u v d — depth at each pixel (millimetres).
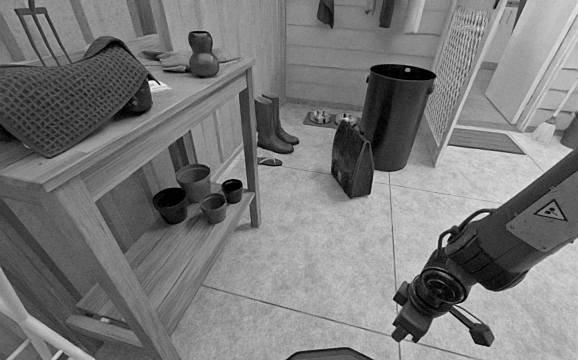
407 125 1605
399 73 1774
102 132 444
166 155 1142
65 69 388
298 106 2719
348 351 677
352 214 1457
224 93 782
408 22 1703
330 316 1003
